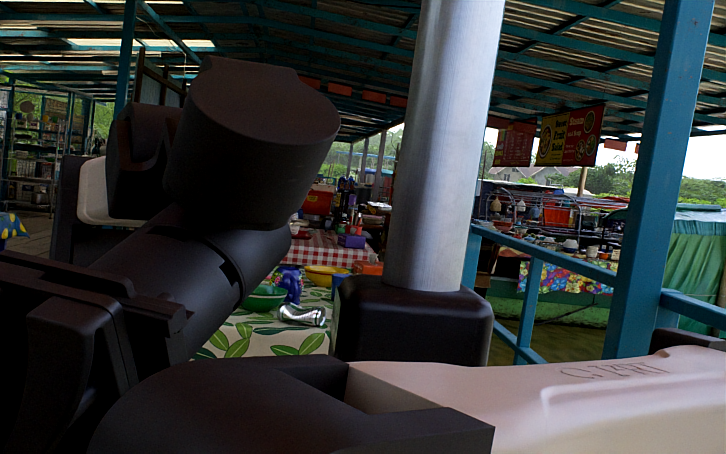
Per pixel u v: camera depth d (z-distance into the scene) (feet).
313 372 0.682
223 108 0.917
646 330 5.945
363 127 66.771
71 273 0.826
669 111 5.758
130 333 0.891
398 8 20.131
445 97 1.285
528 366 0.821
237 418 0.539
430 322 1.275
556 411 0.661
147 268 0.953
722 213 30.183
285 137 0.911
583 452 0.677
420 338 1.277
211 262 1.011
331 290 8.019
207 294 0.986
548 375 0.762
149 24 29.065
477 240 12.729
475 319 1.280
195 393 0.587
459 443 0.544
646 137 5.917
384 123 61.565
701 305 5.467
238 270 1.048
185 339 0.944
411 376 0.691
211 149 0.916
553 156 30.987
